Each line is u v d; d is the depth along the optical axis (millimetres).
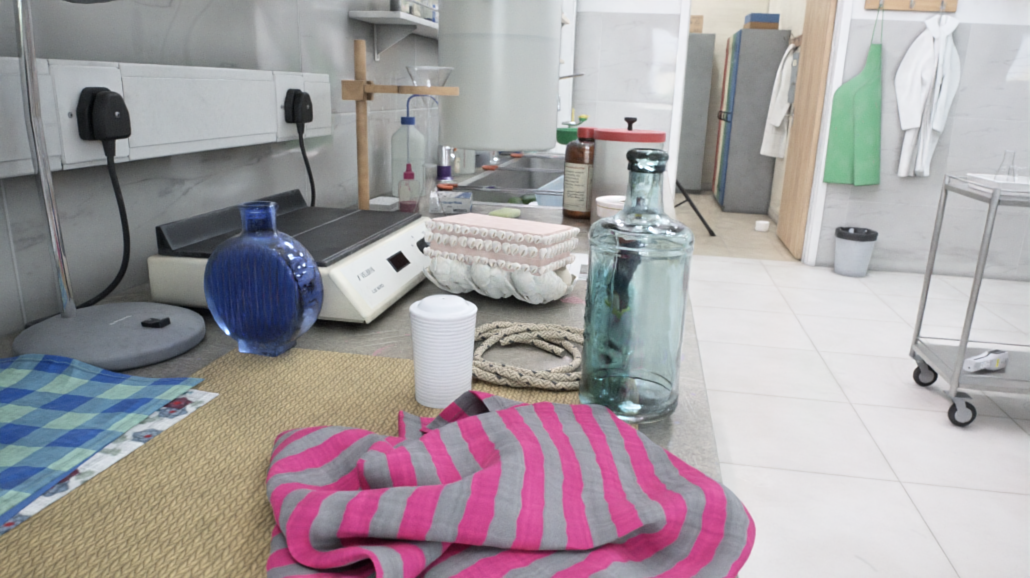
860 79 4603
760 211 7229
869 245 4686
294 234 806
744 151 7094
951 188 2656
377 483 373
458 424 429
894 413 2673
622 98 4965
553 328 689
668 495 383
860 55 4623
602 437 442
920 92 4525
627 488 403
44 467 413
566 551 349
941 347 2875
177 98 797
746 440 2426
